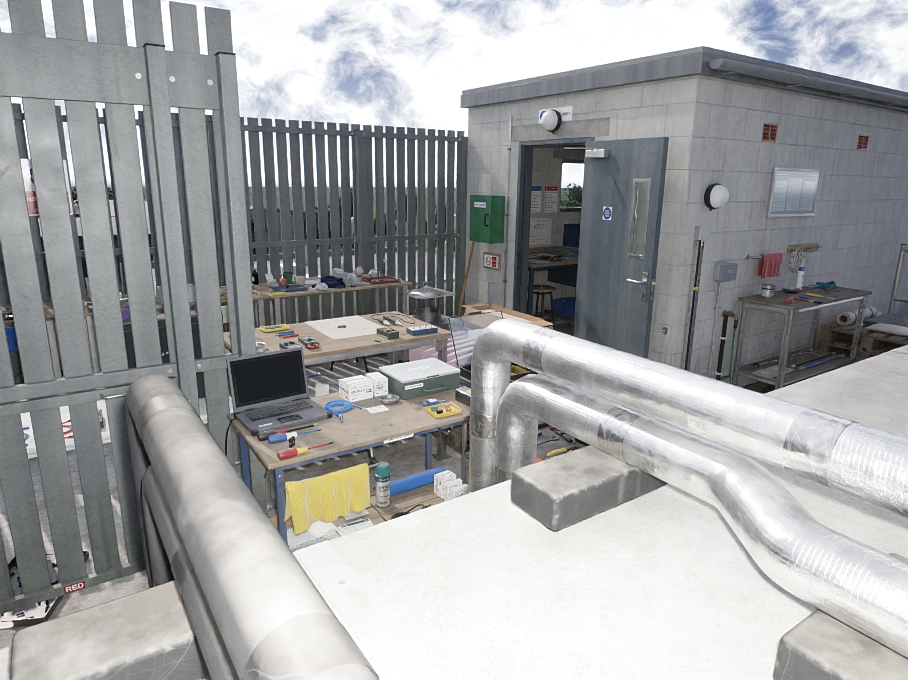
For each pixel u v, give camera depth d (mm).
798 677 555
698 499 964
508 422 1099
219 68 2189
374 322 3858
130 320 2386
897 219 6320
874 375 1615
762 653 637
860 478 611
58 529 2288
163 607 592
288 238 5528
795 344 5633
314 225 5640
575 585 753
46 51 1938
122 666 526
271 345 3305
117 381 2267
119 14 2050
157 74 2074
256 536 442
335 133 5532
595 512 861
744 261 4847
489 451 1185
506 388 1167
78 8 1984
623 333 4690
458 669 620
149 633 558
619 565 793
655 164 4220
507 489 1002
